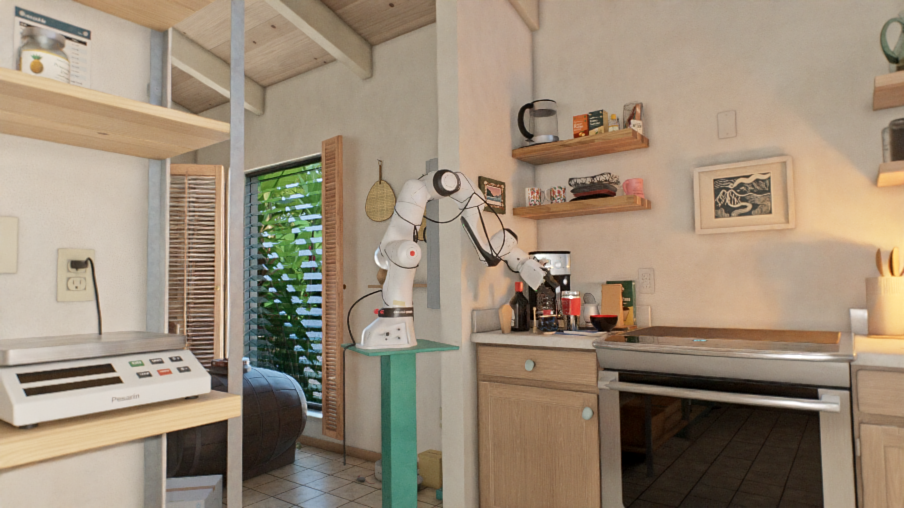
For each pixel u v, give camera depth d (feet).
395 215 6.637
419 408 10.835
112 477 4.051
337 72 12.645
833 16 7.126
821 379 5.290
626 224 8.670
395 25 11.202
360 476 10.601
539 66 9.702
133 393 3.004
